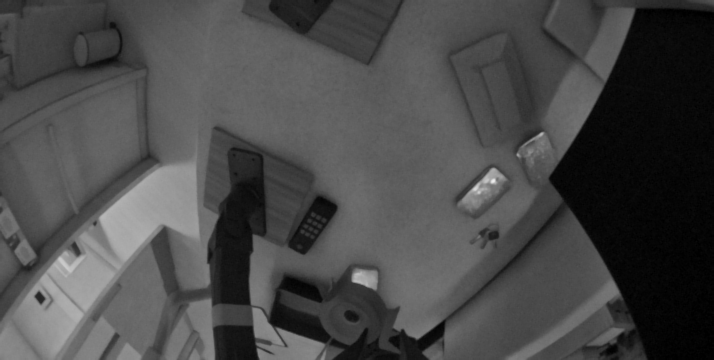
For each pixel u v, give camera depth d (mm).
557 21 244
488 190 404
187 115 1613
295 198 475
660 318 71
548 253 402
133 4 1185
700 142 70
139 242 2704
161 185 2032
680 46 82
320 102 383
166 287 2707
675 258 78
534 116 337
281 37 338
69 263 2219
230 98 399
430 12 293
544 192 399
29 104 668
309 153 432
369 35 315
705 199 61
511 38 288
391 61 337
